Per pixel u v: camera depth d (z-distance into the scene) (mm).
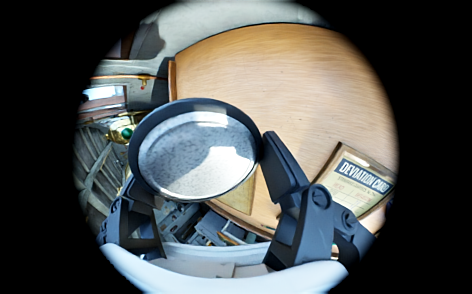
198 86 173
